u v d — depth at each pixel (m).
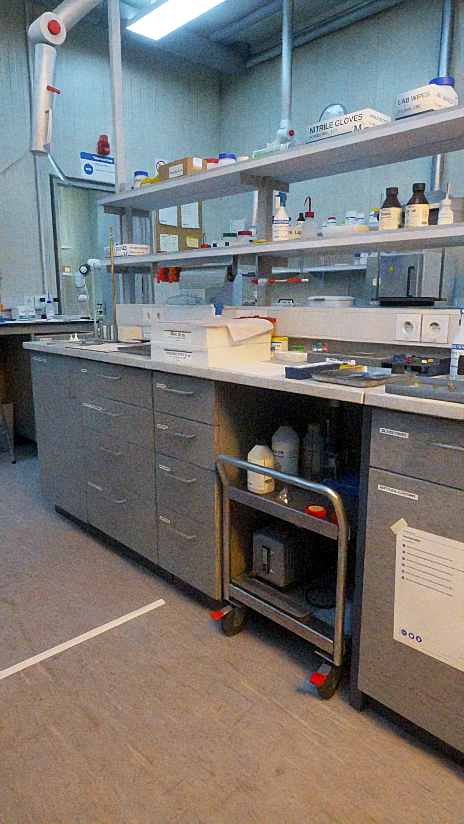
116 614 1.952
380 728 1.436
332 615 1.647
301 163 1.931
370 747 1.376
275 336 2.218
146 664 1.687
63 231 7.246
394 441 1.250
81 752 1.361
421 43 3.864
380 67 4.112
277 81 4.832
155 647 1.768
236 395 1.759
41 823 1.177
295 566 1.763
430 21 3.797
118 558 2.371
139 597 2.063
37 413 2.715
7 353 4.060
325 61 4.450
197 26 4.594
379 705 1.477
